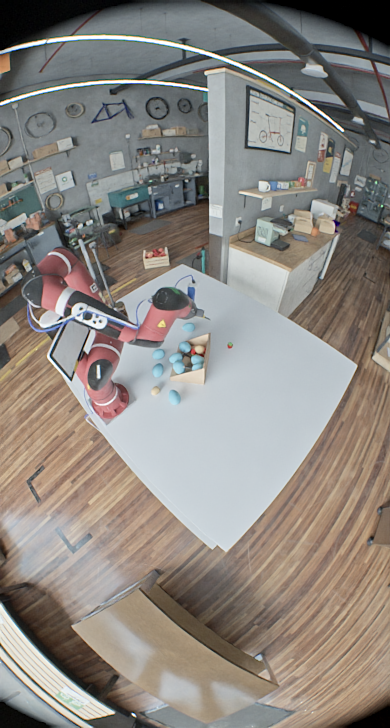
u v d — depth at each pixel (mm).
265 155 1253
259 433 1018
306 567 1142
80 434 1777
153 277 3002
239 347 1300
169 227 4140
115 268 3235
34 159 2034
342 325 2428
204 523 807
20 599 864
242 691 352
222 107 725
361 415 1786
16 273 3097
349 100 1059
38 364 2220
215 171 1186
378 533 1119
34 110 1220
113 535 1331
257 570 1174
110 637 610
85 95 1538
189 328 1331
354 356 2164
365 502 1355
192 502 858
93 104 1818
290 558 1201
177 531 1365
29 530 1270
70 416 1870
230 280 2069
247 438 1007
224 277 2040
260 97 728
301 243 1813
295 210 2145
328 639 707
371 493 1387
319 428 1013
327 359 1241
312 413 1059
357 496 1395
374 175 4328
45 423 1827
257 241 1764
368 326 2433
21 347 2391
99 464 1638
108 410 1056
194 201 5027
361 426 1727
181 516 827
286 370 1205
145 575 1168
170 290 596
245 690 356
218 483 900
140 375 1212
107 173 3351
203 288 1622
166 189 4155
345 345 2251
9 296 3167
